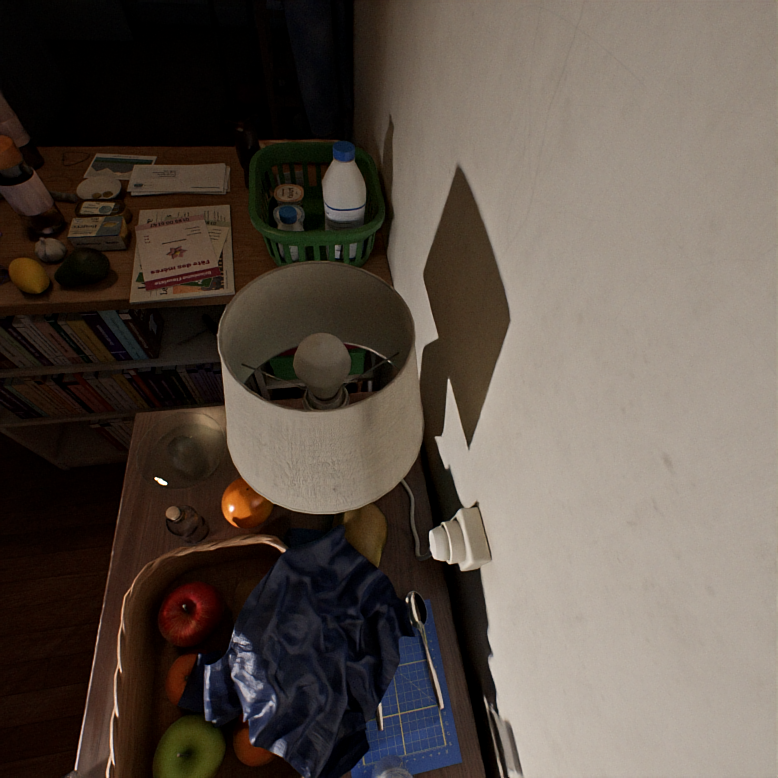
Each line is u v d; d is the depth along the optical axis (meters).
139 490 0.641
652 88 0.199
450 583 0.661
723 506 0.182
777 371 0.155
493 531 0.457
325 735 0.450
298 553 0.515
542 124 0.294
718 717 0.194
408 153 0.684
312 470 0.397
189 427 0.700
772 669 0.167
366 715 0.509
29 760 1.104
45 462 1.508
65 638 1.246
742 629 0.178
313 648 0.490
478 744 0.517
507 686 0.456
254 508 0.570
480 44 0.381
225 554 0.569
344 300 0.483
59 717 1.153
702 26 0.172
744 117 0.159
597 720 0.292
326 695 0.464
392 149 0.807
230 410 0.399
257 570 0.593
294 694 0.441
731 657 0.185
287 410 0.333
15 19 2.253
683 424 0.199
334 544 0.547
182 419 0.706
